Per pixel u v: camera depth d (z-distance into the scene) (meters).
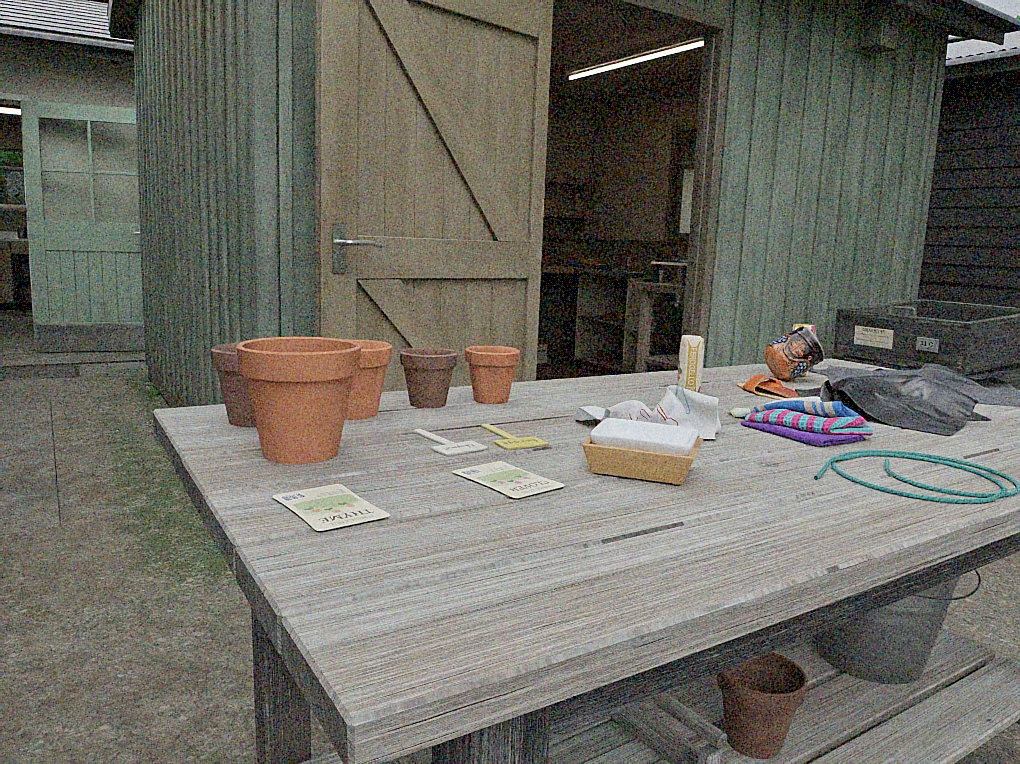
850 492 0.819
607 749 1.167
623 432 0.901
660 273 5.717
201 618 2.024
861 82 3.992
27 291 9.486
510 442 0.957
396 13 2.354
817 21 3.706
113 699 1.648
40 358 5.953
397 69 2.410
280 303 2.541
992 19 3.975
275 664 1.096
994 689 1.374
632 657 0.503
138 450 3.556
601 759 1.142
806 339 1.499
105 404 4.467
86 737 1.516
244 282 2.642
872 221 4.250
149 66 4.461
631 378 1.494
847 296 4.242
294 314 2.586
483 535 0.660
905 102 4.234
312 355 0.801
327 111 2.241
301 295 2.588
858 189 4.131
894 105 4.157
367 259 2.423
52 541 2.473
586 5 4.222
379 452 0.903
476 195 2.701
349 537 0.643
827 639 1.445
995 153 5.512
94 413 4.236
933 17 3.799
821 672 1.420
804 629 0.757
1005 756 1.561
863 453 0.968
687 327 3.680
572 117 6.798
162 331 4.587
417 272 2.571
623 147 6.627
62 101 6.059
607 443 0.834
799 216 3.880
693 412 1.060
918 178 4.419
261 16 2.342
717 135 3.470
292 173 2.485
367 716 0.402
